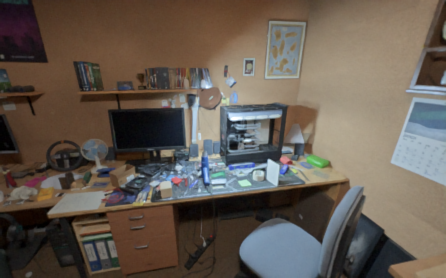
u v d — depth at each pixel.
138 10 1.620
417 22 1.045
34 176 1.616
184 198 1.311
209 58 1.855
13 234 1.309
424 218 1.076
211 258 1.679
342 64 1.543
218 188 1.422
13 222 1.298
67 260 1.583
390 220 1.259
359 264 1.423
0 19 1.474
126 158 1.948
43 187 1.422
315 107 1.891
